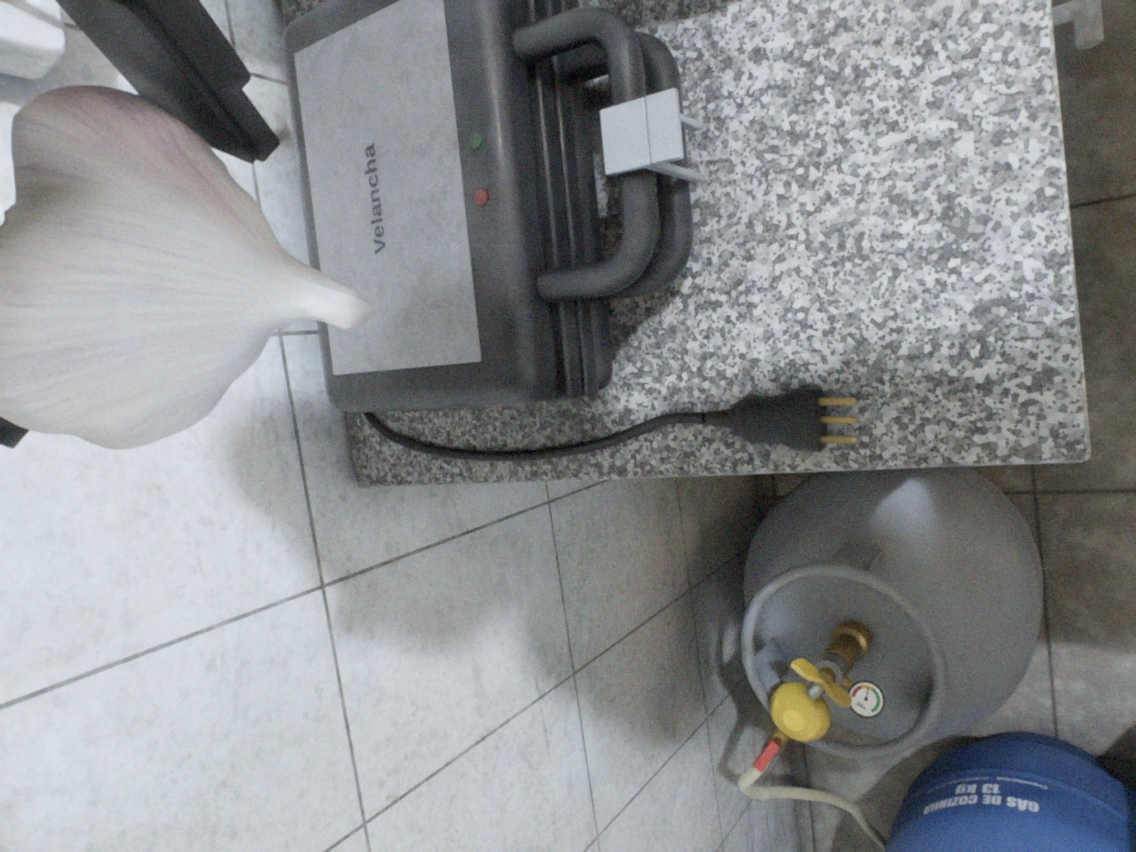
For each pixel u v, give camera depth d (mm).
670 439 439
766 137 382
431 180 387
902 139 347
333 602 593
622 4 416
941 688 741
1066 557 1075
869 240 362
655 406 442
